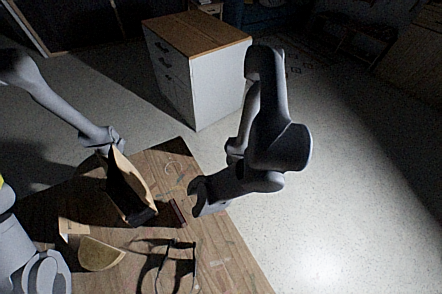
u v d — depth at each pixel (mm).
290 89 2351
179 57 1316
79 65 2482
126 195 466
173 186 683
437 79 2101
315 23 3078
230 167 330
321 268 1182
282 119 226
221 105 1814
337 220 1371
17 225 285
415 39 2124
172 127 1869
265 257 1206
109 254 519
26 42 2801
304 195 1481
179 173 716
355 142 1849
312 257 1217
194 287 505
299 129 215
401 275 1177
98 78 2321
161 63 1657
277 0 2867
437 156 1784
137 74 2411
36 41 2385
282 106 242
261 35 3315
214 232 592
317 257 1219
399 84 2439
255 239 1269
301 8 3086
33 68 376
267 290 508
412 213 1428
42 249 544
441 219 1409
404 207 1455
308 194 1488
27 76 358
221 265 539
